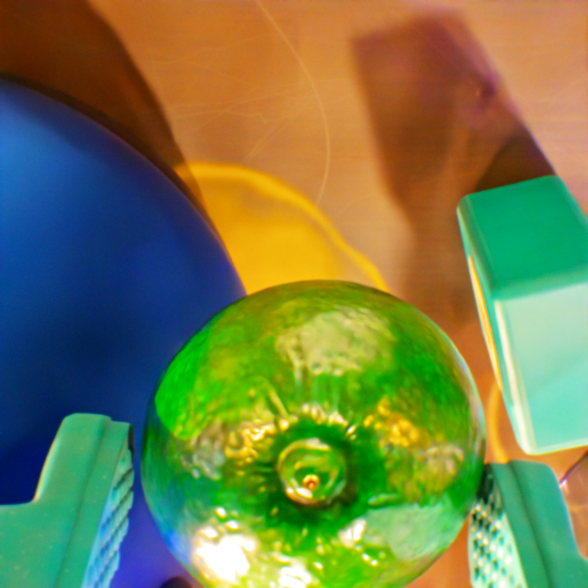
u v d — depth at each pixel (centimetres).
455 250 32.3
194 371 15.2
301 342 14.6
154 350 22.9
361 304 15.6
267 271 32.6
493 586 15.5
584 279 25.0
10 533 13.5
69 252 22.2
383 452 13.9
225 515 14.2
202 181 31.4
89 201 23.4
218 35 29.6
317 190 31.5
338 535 13.9
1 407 19.3
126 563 21.1
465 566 37.3
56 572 13.0
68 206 22.9
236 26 29.5
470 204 30.4
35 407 19.8
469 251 29.4
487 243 27.6
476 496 16.9
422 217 31.8
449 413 14.9
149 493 15.6
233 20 29.4
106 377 21.5
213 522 14.4
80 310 21.7
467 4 29.2
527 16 29.3
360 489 13.8
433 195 31.5
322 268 32.5
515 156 31.0
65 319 21.3
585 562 14.4
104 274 22.6
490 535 15.7
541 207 28.8
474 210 29.9
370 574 14.5
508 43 29.6
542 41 29.6
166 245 24.5
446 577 37.5
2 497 18.6
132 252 23.5
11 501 18.7
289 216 31.9
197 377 15.0
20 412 19.6
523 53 29.7
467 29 29.5
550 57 29.7
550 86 30.1
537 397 26.3
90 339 21.5
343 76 30.1
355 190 31.5
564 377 26.1
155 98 30.4
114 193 24.1
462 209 30.5
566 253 25.9
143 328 22.8
